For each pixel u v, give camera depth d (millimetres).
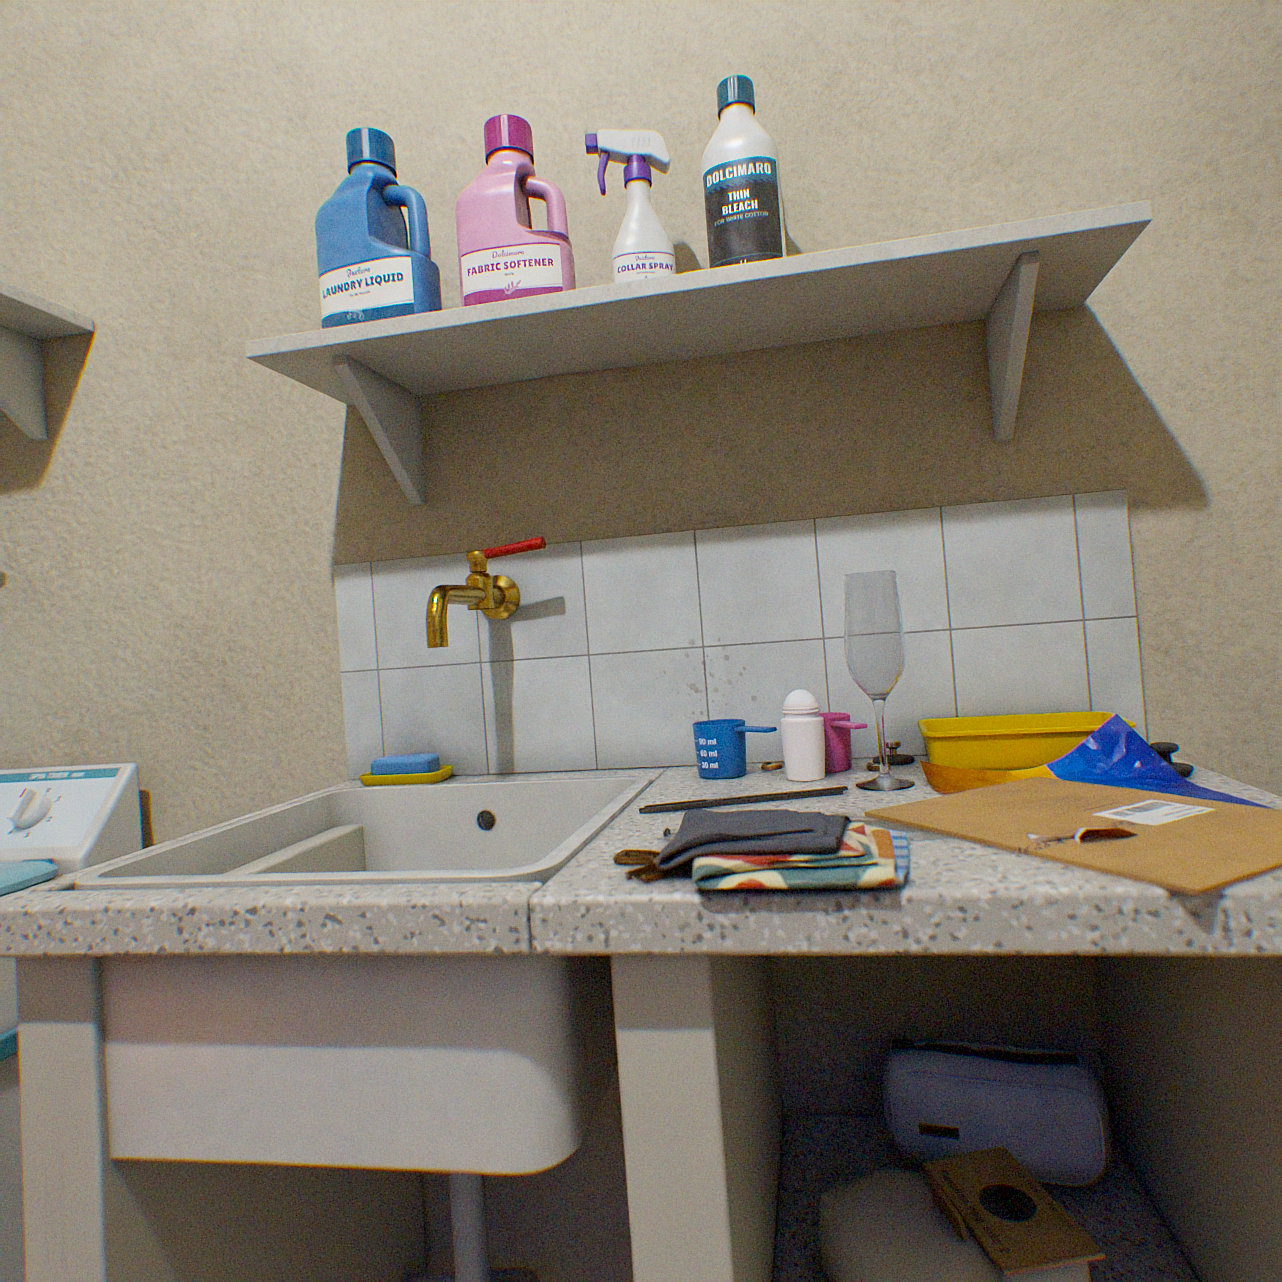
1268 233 952
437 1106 611
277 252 1183
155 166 1220
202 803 1204
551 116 1109
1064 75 992
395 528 1149
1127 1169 888
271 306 1185
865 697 1025
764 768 991
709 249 950
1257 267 954
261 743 1186
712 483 1068
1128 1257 772
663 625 1071
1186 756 966
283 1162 635
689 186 1074
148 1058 656
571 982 634
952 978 1013
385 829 1041
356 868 1025
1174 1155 774
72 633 1245
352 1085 624
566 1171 1102
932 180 1019
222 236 1200
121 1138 660
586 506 1099
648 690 1075
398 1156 617
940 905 508
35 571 1257
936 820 668
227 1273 775
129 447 1228
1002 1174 758
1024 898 499
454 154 1134
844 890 524
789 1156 944
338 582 1156
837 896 520
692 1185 566
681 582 1067
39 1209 661
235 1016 642
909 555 1015
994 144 1006
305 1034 631
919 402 1021
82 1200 654
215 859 833
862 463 1034
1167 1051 766
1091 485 985
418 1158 614
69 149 1246
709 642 1060
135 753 1225
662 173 1081
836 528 1031
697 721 1063
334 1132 626
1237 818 611
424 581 1132
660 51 1082
